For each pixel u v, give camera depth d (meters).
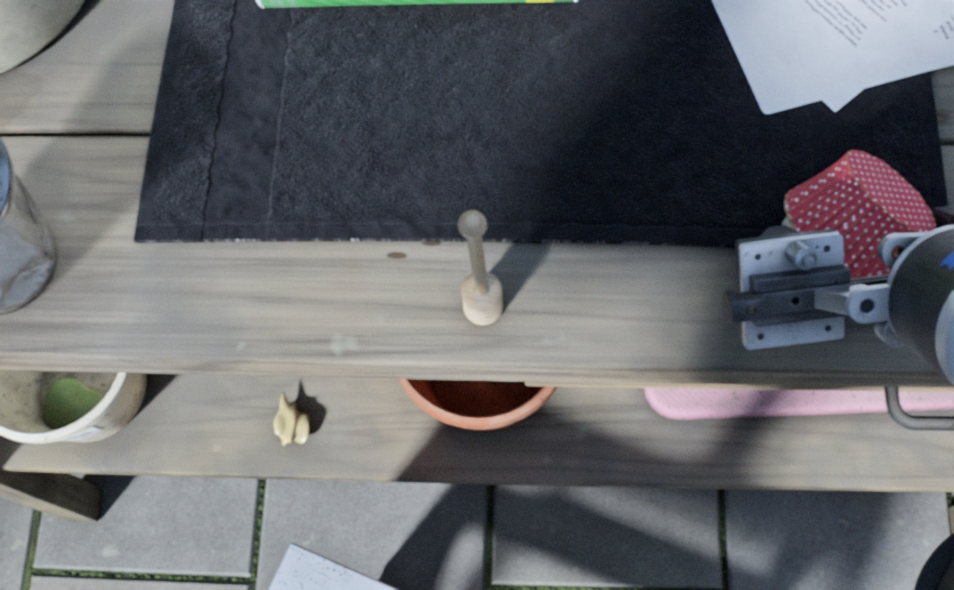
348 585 0.858
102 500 1.365
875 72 0.576
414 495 1.355
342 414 1.088
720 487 1.055
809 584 1.299
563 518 1.339
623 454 1.064
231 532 1.346
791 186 0.554
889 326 0.414
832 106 0.569
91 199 0.570
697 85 0.577
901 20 0.587
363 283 0.548
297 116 0.578
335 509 1.351
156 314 0.545
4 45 0.579
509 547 1.328
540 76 0.582
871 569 1.303
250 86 0.586
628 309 0.538
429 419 1.083
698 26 0.591
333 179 0.563
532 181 0.559
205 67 0.591
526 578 1.314
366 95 0.581
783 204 0.550
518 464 1.063
